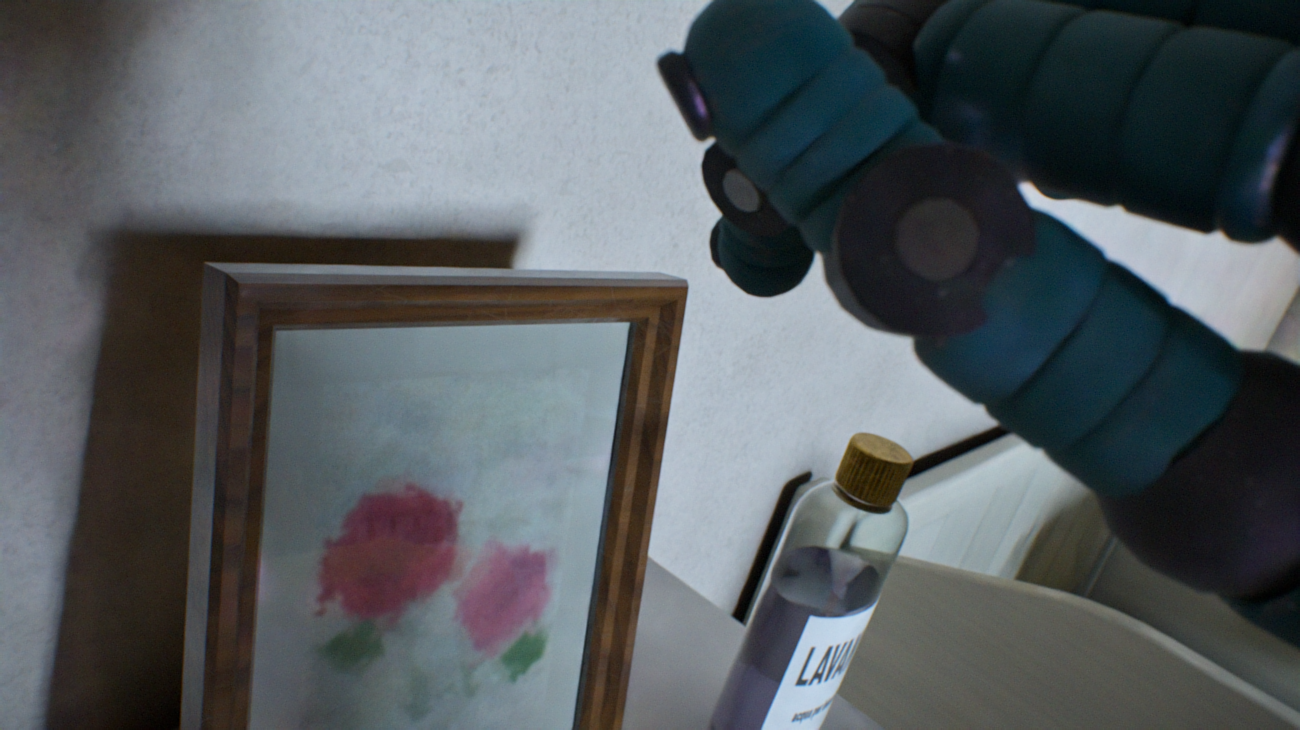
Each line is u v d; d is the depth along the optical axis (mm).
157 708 377
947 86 101
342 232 341
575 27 376
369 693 326
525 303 317
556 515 361
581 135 404
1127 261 1136
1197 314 1619
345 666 317
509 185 388
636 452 371
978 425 999
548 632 374
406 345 301
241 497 268
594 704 392
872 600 398
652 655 497
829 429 727
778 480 702
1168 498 90
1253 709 558
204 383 267
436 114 347
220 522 267
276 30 292
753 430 638
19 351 280
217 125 292
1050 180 100
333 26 305
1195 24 103
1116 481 92
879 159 91
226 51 285
